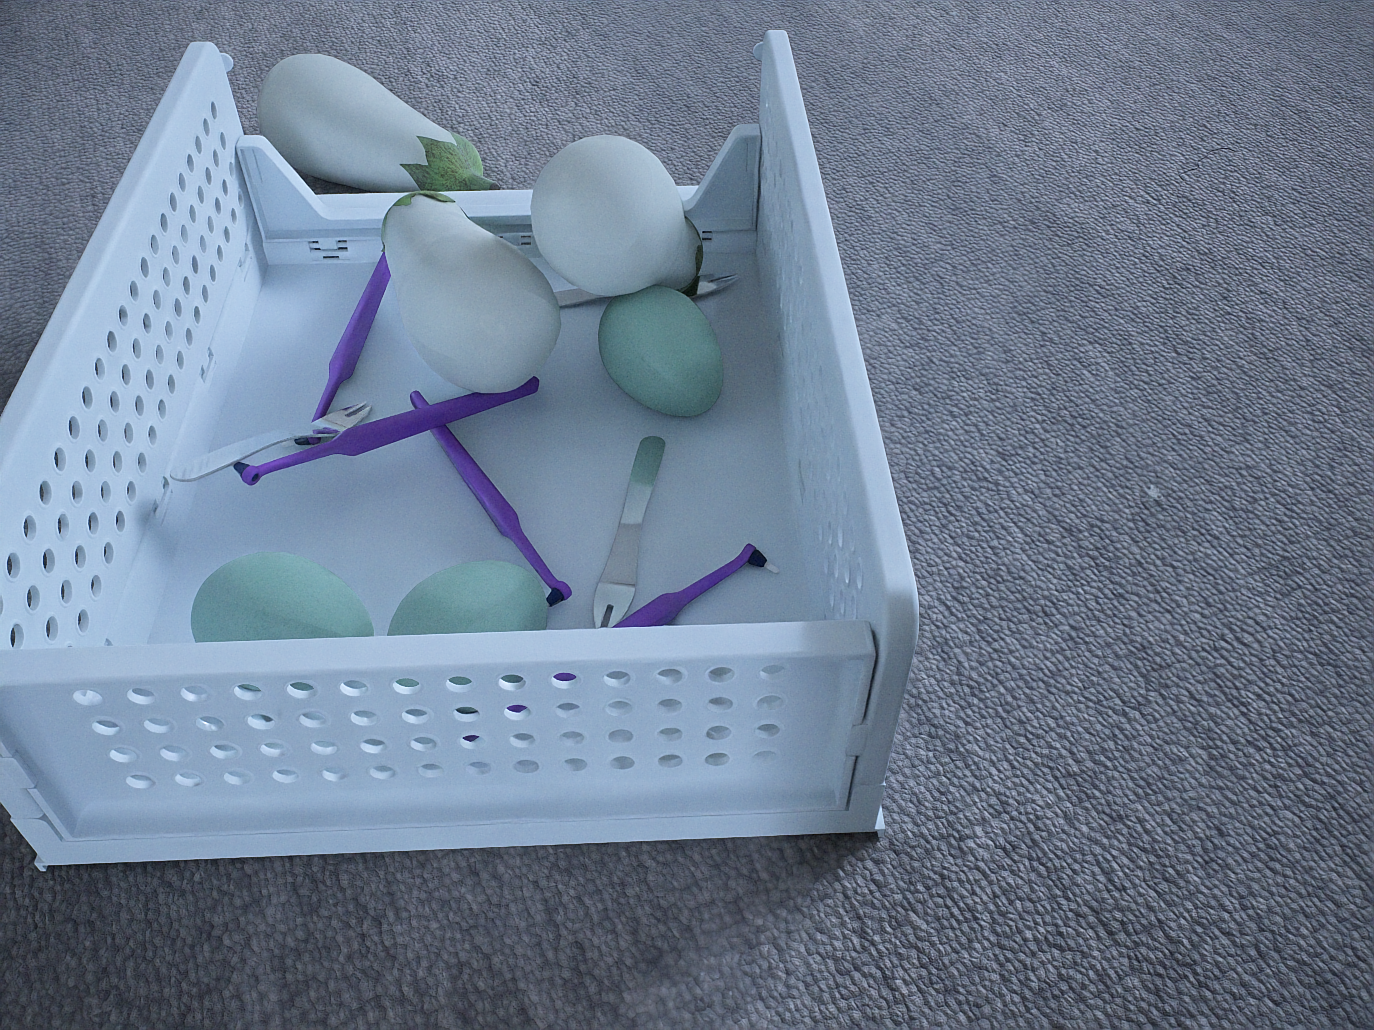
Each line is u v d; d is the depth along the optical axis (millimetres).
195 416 608
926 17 985
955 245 763
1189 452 634
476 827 462
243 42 954
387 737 438
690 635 397
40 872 471
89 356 493
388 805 464
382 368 671
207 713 422
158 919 458
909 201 798
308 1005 436
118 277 523
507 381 605
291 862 474
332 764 449
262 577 491
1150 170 824
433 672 390
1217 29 970
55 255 755
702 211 736
